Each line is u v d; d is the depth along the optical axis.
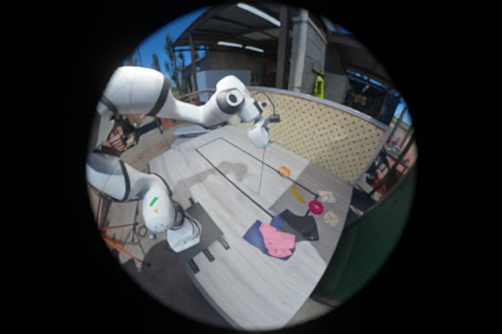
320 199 0.769
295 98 0.888
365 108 6.518
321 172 0.986
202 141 1.378
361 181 1.854
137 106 0.159
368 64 1.222
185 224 0.446
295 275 0.417
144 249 0.919
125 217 1.169
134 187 0.232
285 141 1.212
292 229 0.592
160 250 0.972
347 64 1.679
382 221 0.565
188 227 0.469
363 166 0.712
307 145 1.043
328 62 1.317
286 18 0.593
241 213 0.703
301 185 0.875
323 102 0.718
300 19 0.508
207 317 0.509
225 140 1.386
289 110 0.993
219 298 0.330
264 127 0.462
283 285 0.384
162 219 0.265
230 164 1.054
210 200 0.766
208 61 3.936
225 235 0.592
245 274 0.434
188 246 0.485
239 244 0.556
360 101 6.560
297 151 1.162
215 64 4.094
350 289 0.377
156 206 0.273
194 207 0.678
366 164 0.678
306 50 0.808
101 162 0.144
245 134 1.508
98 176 0.137
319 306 0.559
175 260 0.927
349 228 1.085
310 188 0.850
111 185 0.169
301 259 0.479
